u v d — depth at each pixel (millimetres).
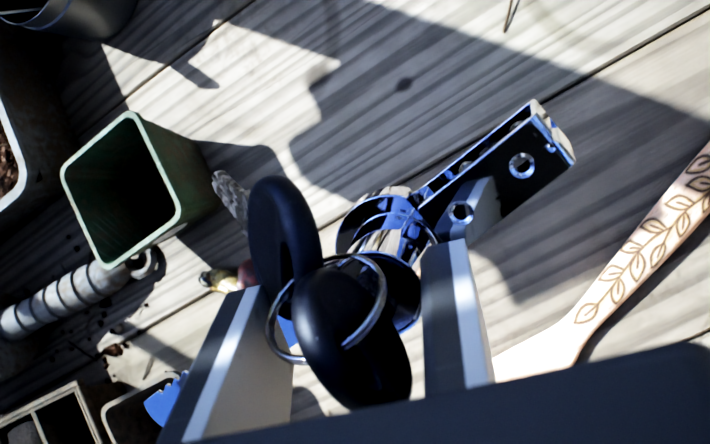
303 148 461
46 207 548
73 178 462
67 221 544
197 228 497
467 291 120
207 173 483
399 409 78
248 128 475
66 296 504
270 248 143
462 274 126
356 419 79
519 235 413
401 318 147
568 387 74
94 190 472
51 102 525
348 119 448
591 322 391
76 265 544
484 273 423
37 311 510
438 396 78
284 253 138
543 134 133
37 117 502
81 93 529
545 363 405
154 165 505
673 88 374
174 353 514
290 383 149
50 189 510
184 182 445
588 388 73
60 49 534
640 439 66
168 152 446
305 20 453
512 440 70
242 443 80
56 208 547
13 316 513
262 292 145
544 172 136
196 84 488
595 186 394
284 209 133
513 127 148
